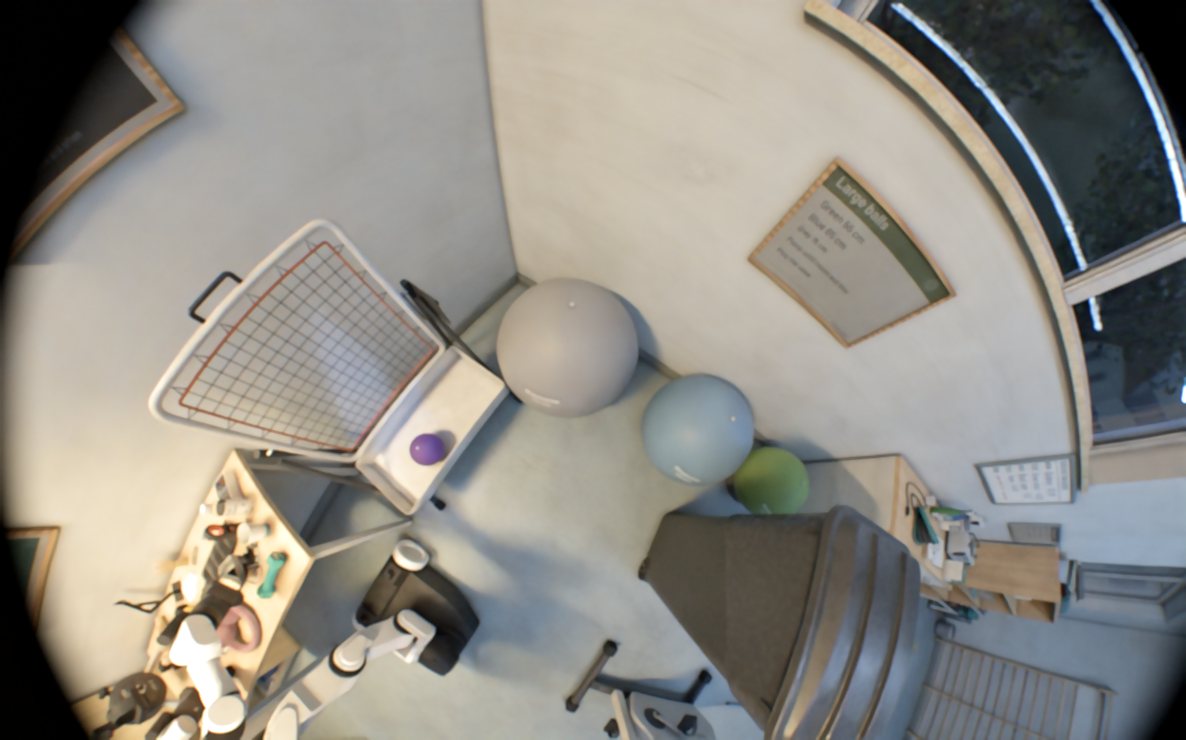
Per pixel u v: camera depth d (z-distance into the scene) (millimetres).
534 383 912
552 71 453
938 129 184
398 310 926
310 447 752
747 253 747
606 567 1279
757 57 272
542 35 354
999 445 505
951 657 1308
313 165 307
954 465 743
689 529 1074
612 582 1257
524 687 932
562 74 456
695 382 1125
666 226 826
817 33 178
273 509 417
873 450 1090
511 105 592
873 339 680
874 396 849
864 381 834
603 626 1160
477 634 986
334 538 914
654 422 1134
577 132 629
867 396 876
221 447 358
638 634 1181
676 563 997
